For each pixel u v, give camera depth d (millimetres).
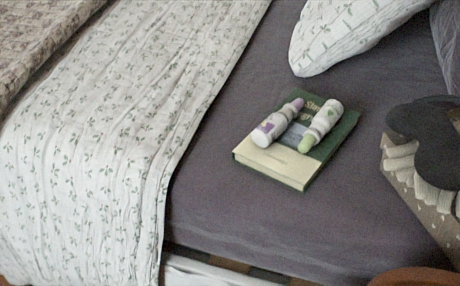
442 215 632
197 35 994
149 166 767
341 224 712
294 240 746
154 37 976
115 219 807
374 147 800
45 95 858
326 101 846
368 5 776
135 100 854
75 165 780
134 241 820
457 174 584
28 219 866
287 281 854
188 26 1010
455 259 633
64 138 793
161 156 776
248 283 825
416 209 696
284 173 738
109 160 775
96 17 1038
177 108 849
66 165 785
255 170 769
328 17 839
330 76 929
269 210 739
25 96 863
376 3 766
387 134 715
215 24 1022
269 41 1013
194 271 847
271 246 777
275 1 1124
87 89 868
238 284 827
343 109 803
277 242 764
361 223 708
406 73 934
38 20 1005
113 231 819
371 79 921
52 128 808
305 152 750
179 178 778
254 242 785
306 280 839
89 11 994
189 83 897
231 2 1084
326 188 745
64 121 812
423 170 602
